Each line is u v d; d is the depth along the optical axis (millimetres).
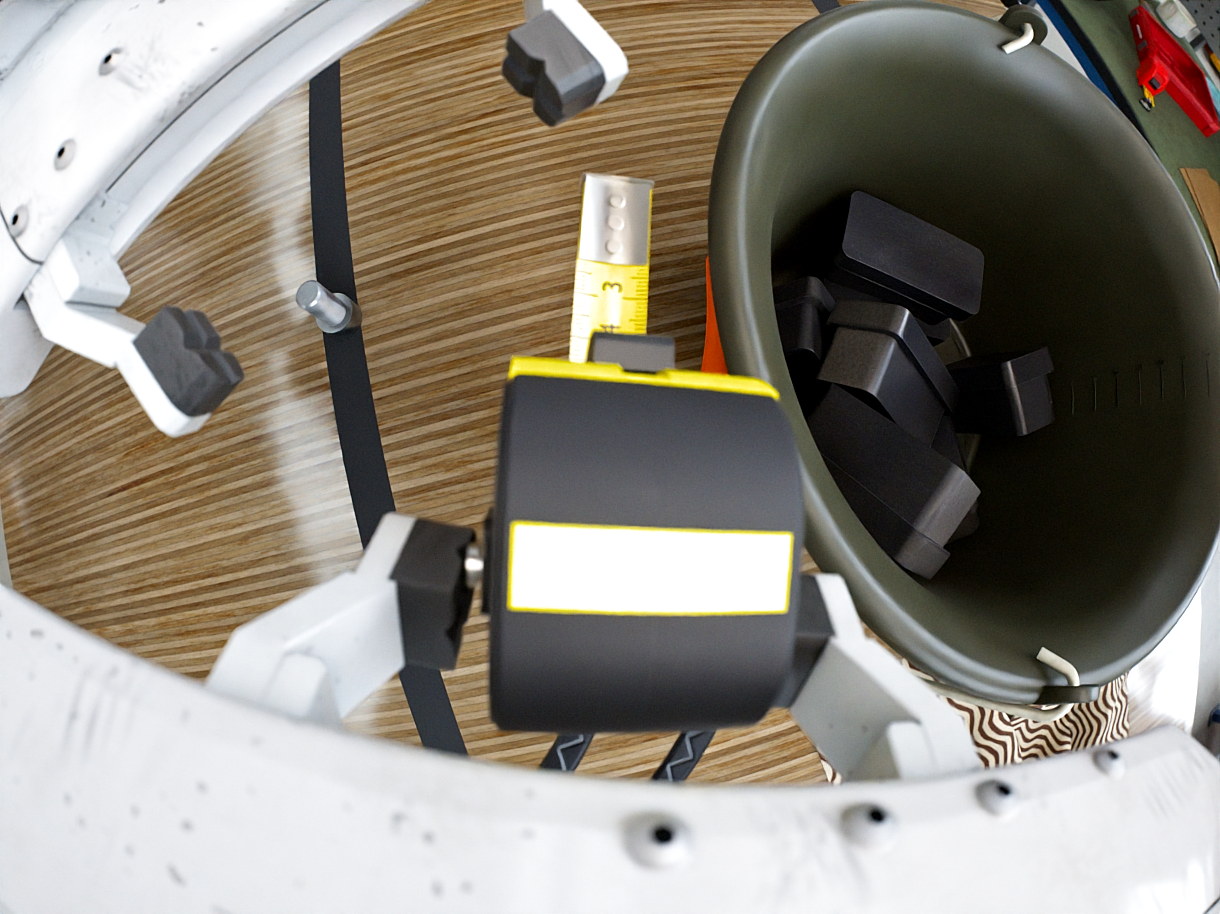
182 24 60
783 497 76
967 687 172
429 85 428
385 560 81
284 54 89
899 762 62
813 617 86
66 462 392
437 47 431
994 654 178
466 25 434
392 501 403
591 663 70
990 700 188
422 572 81
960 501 243
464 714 393
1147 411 249
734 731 398
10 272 59
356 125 423
